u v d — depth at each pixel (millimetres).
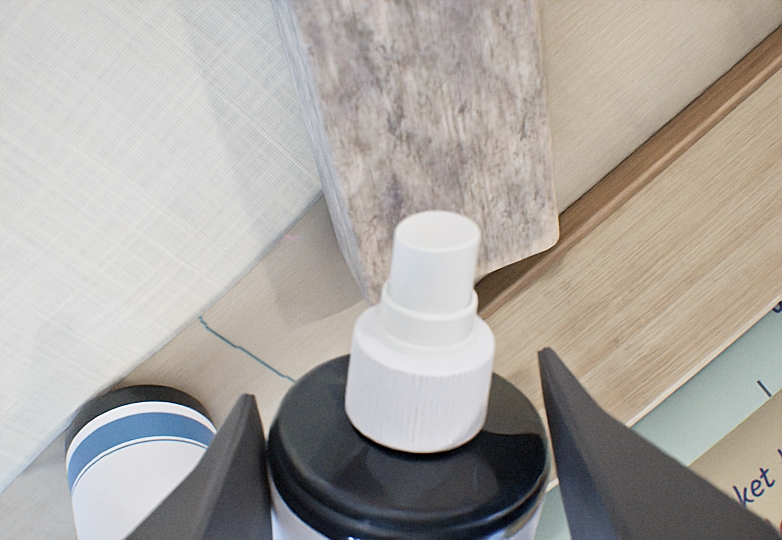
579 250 341
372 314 182
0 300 288
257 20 264
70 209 279
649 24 313
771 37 332
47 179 270
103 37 250
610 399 300
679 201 325
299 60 249
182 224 296
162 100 269
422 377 166
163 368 330
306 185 304
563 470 171
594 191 346
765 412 309
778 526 292
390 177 271
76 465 309
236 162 290
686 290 304
